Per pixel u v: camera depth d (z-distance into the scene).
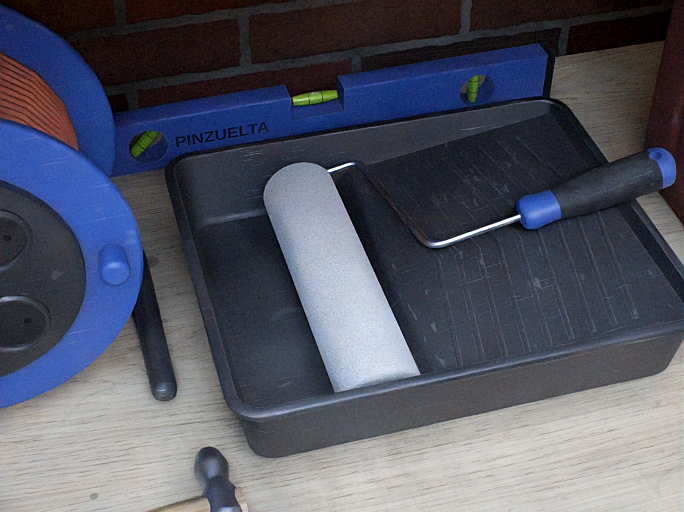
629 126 1.060
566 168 0.930
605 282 0.838
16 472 0.771
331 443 0.782
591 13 1.175
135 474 0.771
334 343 0.790
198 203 0.943
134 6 1.031
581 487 0.764
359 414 0.764
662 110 0.949
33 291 0.700
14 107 0.703
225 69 1.101
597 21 1.184
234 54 1.092
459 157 0.957
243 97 1.001
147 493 0.760
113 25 1.038
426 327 0.831
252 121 1.005
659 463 0.779
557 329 0.813
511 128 0.975
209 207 0.948
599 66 1.133
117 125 0.970
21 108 0.705
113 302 0.734
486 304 0.839
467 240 0.888
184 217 0.864
